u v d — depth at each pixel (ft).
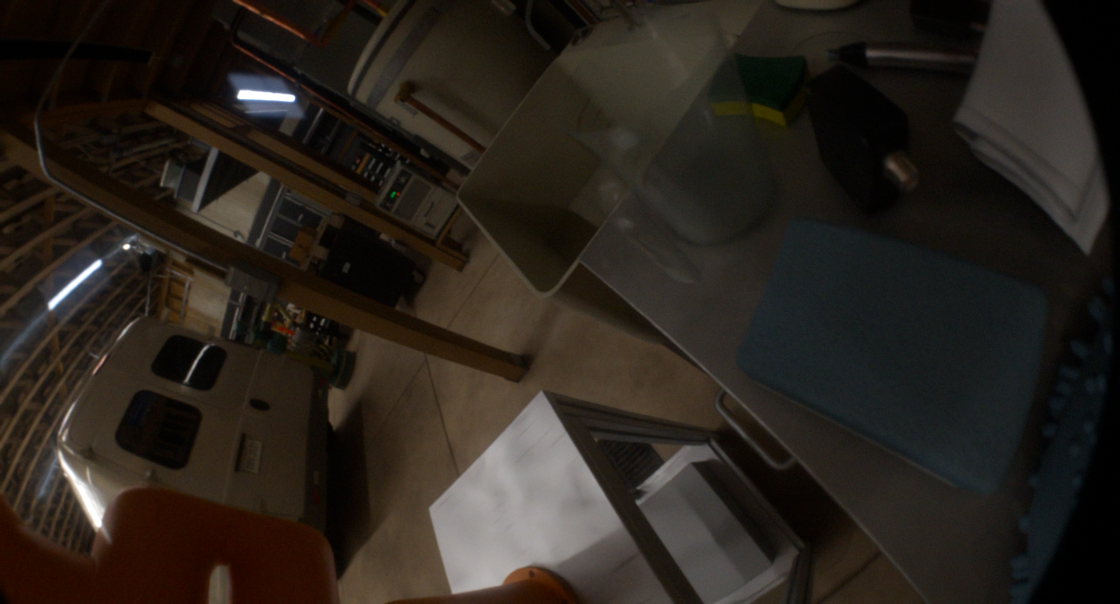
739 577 1.594
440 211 7.800
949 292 0.243
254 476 5.931
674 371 3.568
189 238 2.517
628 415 1.766
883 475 0.322
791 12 0.739
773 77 0.673
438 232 8.092
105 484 3.133
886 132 0.316
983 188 0.256
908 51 0.362
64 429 2.815
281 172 5.783
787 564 1.566
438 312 8.801
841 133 0.424
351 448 10.306
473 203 2.866
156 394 5.370
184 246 2.465
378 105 2.830
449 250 8.294
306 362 12.210
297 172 6.125
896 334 0.302
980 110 0.189
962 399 0.191
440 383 7.332
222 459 5.642
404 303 11.166
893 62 0.418
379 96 2.667
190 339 7.392
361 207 6.999
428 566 5.145
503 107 2.821
